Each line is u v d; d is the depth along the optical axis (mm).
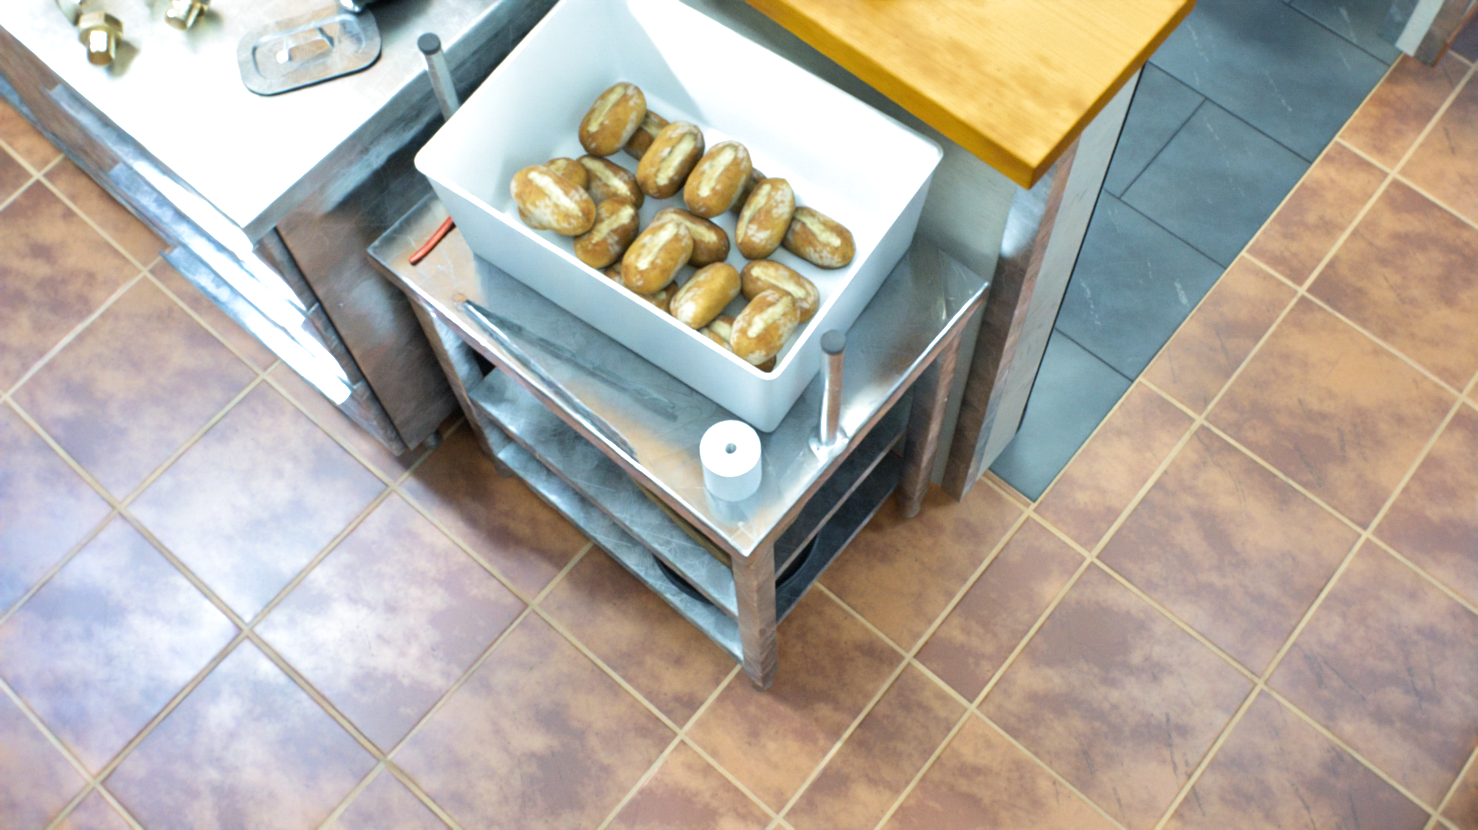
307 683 2409
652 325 1663
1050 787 2331
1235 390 2620
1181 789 2329
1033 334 2124
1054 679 2403
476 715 2385
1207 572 2478
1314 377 2630
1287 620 2443
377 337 2120
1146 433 2586
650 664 2417
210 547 2508
